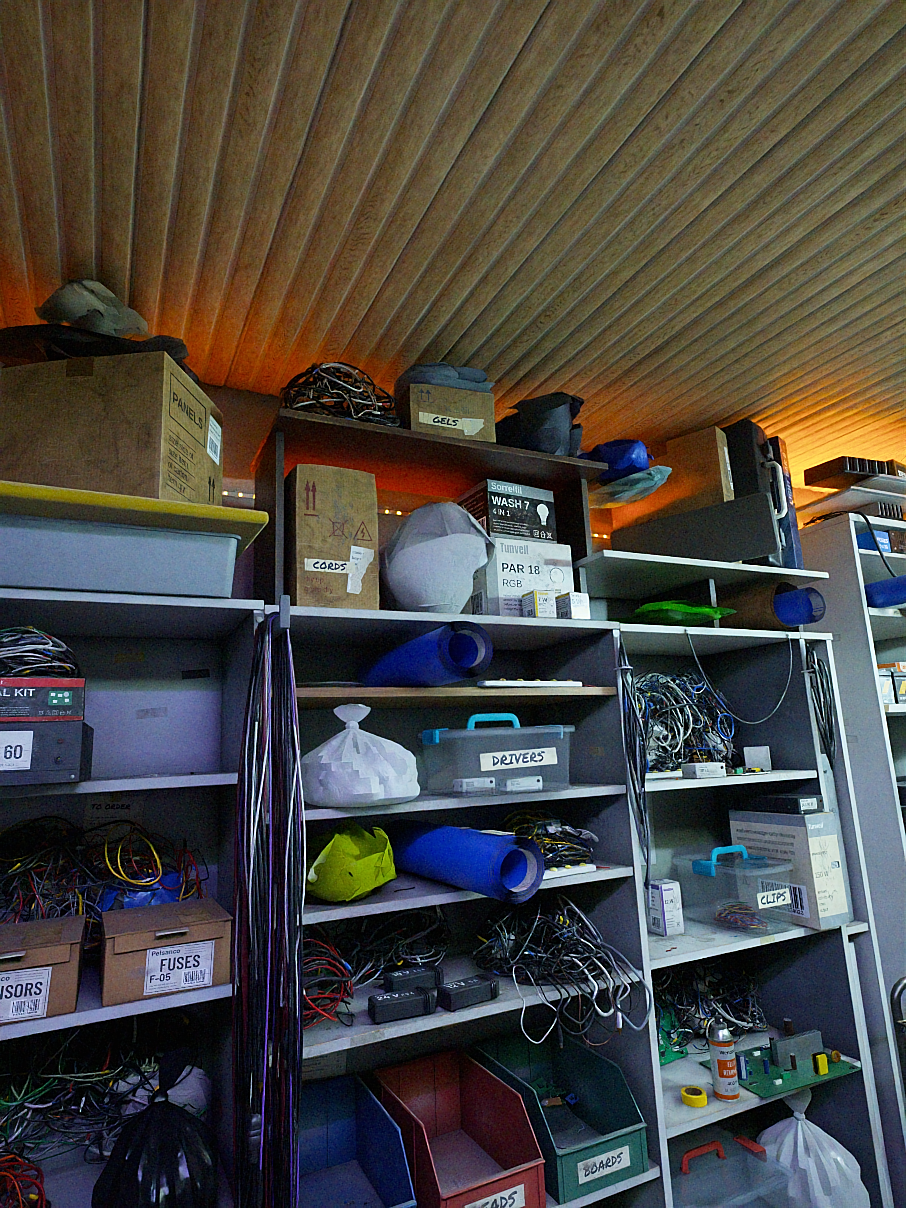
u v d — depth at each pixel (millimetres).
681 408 1943
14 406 1214
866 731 1965
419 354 1620
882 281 1428
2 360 1340
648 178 1143
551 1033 1714
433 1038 1614
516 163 1101
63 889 1363
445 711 1788
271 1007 1115
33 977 1042
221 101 976
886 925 1892
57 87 947
